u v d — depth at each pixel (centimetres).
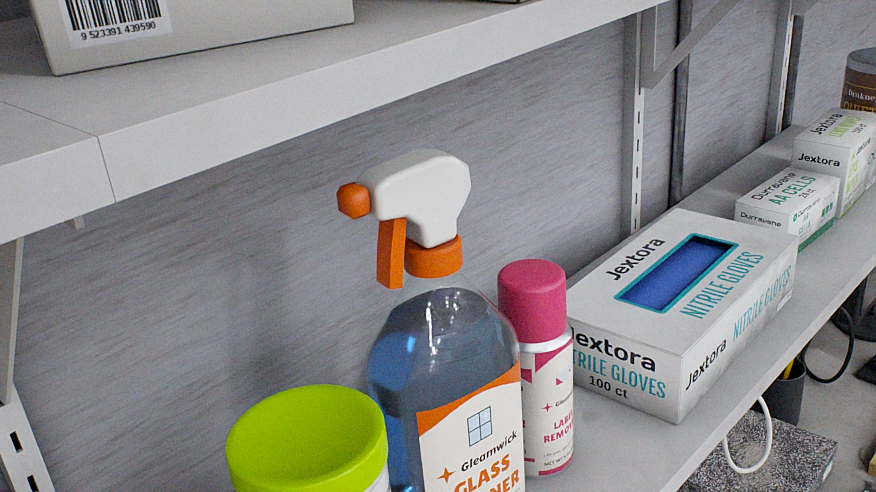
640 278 71.0
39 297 46.2
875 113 97.5
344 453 41.0
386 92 28.3
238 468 40.4
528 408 56.4
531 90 75.1
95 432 51.1
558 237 85.0
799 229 84.5
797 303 77.5
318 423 43.3
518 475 53.2
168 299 52.5
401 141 64.3
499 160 74.2
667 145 97.5
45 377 47.7
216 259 54.4
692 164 103.9
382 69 27.9
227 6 29.5
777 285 74.3
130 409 52.5
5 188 19.9
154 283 51.4
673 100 95.7
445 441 47.5
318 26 31.3
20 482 46.8
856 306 131.8
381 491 42.7
